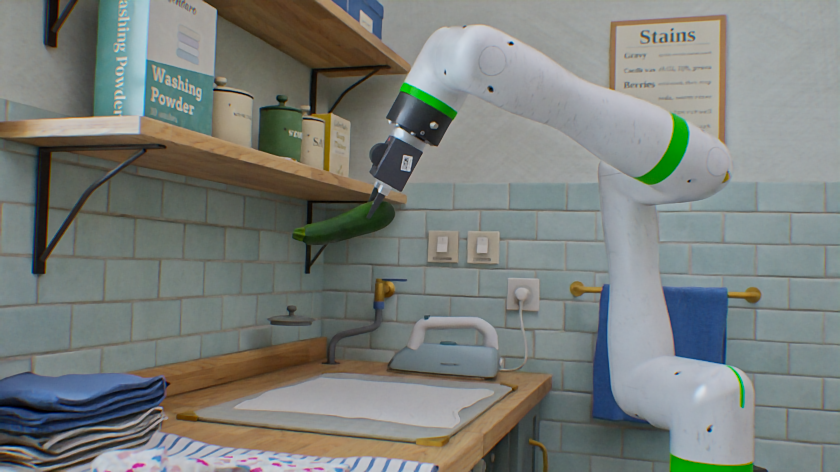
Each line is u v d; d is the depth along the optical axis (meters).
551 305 2.012
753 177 1.882
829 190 1.827
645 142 1.224
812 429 1.815
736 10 1.911
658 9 1.968
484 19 2.105
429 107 1.254
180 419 1.281
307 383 1.663
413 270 2.129
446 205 2.109
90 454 1.015
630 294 1.456
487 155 2.085
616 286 1.476
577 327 1.990
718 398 1.269
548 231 2.023
